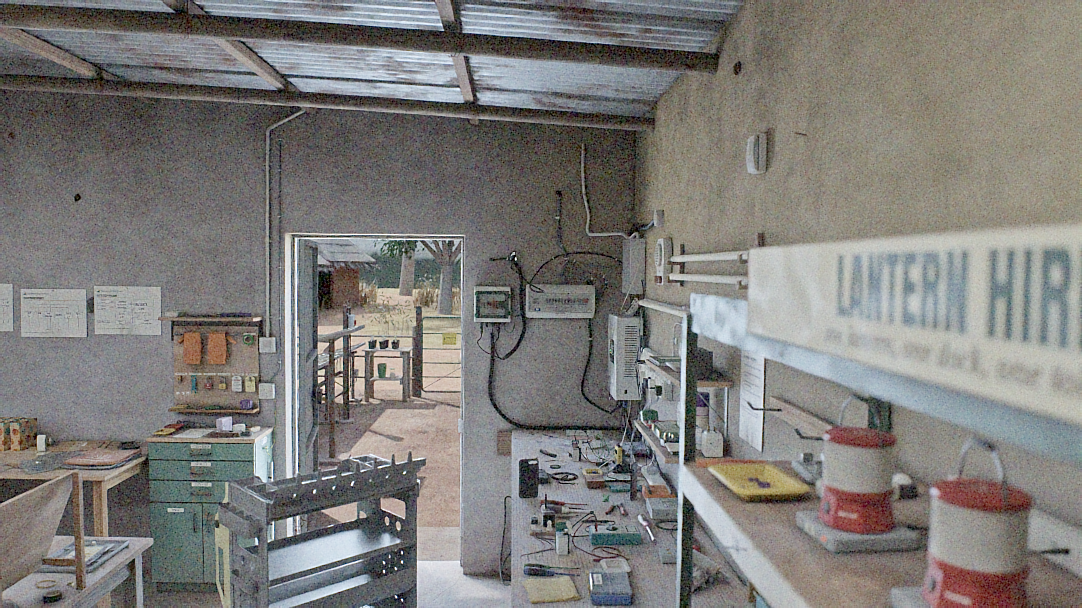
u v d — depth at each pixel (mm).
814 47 1790
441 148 4404
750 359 2250
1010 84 1067
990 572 701
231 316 4290
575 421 4497
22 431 4118
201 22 2563
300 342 4632
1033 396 450
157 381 4400
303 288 4622
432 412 9612
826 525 997
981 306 504
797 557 939
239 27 2571
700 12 2476
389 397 10655
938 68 1255
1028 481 1021
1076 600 803
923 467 1294
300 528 4678
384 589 2974
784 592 864
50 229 4341
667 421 3020
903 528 984
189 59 3479
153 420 4409
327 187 4389
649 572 2366
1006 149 1077
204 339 4379
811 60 1809
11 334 4359
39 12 2538
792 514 1107
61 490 2155
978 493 718
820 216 1752
